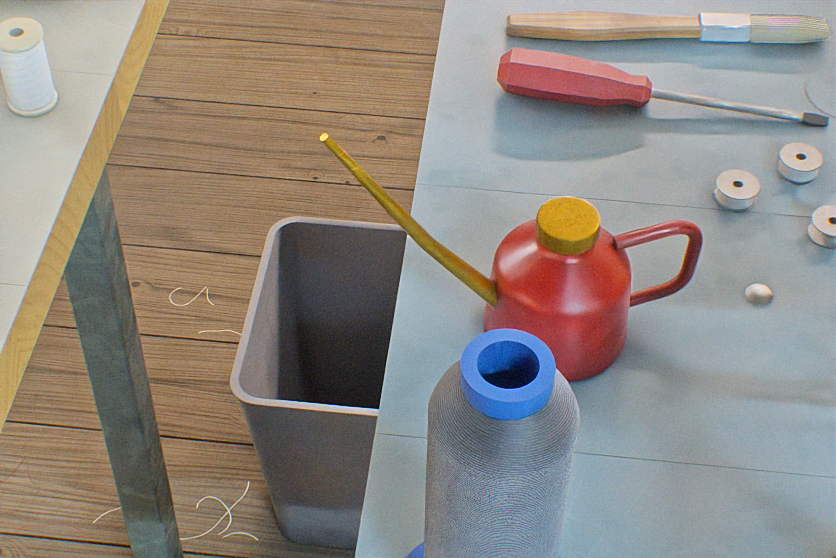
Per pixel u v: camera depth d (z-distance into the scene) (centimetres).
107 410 127.6
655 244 83.1
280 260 159.4
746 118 91.2
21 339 79.9
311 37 230.2
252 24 232.3
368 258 160.6
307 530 160.7
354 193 204.8
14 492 168.2
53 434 174.2
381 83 222.3
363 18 233.9
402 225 69.2
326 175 207.4
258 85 221.5
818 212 83.6
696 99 90.9
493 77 93.7
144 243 197.2
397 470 71.7
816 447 73.1
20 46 86.3
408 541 68.8
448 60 94.9
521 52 91.1
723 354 77.3
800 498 70.9
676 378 76.1
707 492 71.0
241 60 225.7
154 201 203.0
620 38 96.2
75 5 98.5
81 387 179.3
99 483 169.3
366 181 66.6
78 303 117.1
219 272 193.5
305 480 151.9
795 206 85.5
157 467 136.1
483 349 53.8
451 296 80.0
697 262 76.9
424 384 75.6
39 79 88.7
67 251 86.8
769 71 94.5
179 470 170.7
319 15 234.3
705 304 79.9
